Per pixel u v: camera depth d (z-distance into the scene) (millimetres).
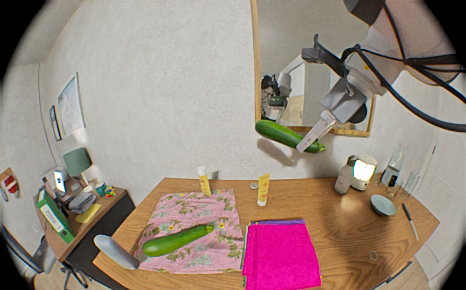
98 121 504
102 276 309
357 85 126
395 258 106
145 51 356
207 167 571
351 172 357
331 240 243
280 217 351
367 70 98
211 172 581
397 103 320
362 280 116
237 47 353
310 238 243
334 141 467
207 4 271
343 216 304
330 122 174
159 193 474
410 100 279
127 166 621
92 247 337
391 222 205
